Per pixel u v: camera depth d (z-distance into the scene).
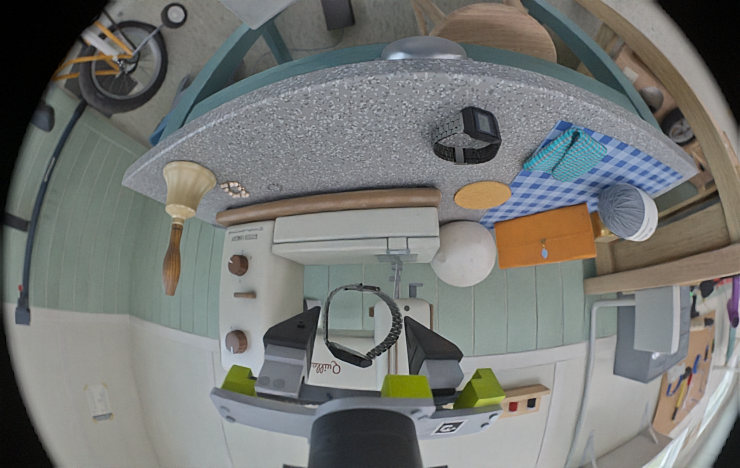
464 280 0.416
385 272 0.607
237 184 0.251
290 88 0.132
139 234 0.803
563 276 0.544
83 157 0.314
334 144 0.203
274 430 0.094
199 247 0.705
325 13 0.379
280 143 0.192
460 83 0.124
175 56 0.344
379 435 0.074
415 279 0.596
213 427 0.601
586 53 0.167
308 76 0.132
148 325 0.701
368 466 0.061
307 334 0.124
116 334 0.633
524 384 0.519
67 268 0.324
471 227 0.399
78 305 0.389
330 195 0.294
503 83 0.116
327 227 0.303
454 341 0.561
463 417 0.100
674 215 0.216
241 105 0.137
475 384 0.112
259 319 0.296
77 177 0.312
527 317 0.544
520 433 0.493
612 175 0.184
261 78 0.189
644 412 0.389
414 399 0.093
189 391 0.634
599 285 0.456
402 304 0.289
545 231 0.331
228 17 0.300
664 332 0.210
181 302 0.685
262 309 0.299
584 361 0.497
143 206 0.835
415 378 0.105
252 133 0.169
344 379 0.286
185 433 0.610
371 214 0.298
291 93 0.132
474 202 0.325
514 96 0.125
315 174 0.258
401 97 0.144
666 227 0.228
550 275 0.550
